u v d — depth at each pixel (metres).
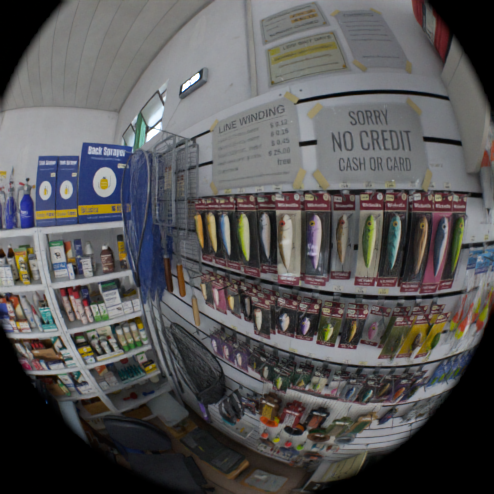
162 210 0.808
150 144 0.953
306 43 0.361
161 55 0.991
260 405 0.410
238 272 0.529
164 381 1.103
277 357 0.421
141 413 0.687
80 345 0.531
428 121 0.184
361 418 0.190
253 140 0.476
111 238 1.929
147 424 0.353
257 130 0.466
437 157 0.183
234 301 0.485
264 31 0.439
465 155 0.111
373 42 0.233
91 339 0.680
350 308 0.289
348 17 0.249
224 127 0.540
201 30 0.669
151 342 0.710
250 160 0.485
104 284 0.850
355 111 0.303
